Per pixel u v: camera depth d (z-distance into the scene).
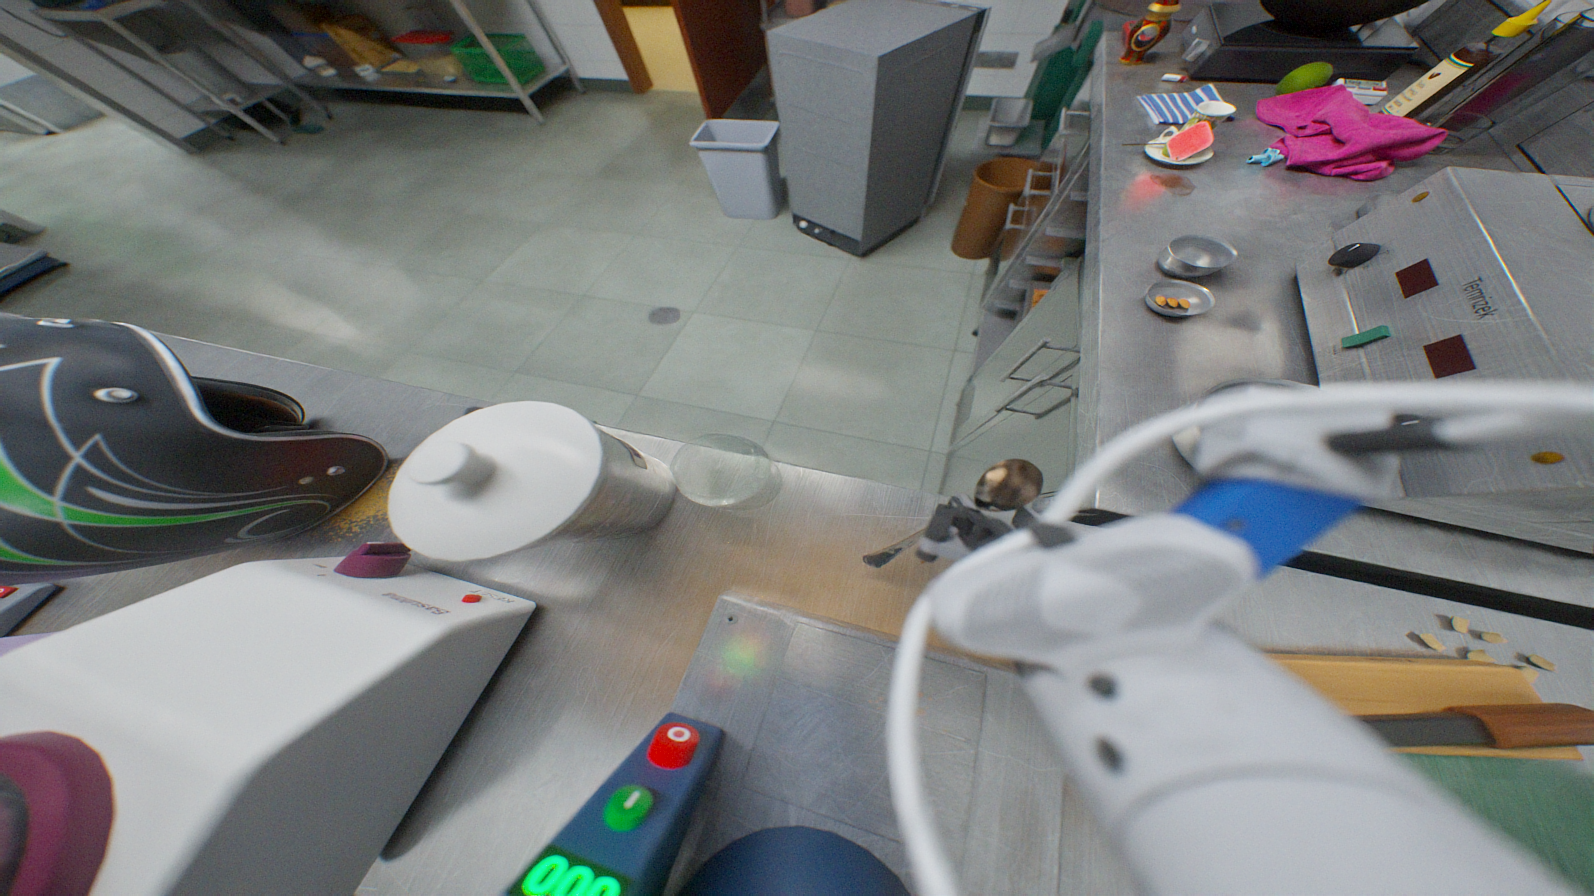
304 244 2.085
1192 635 0.101
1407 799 0.068
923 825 0.087
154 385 0.278
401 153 2.526
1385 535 0.347
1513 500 0.272
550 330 1.676
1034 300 1.142
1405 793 0.069
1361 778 0.072
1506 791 0.265
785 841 0.242
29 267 2.008
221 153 2.663
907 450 1.313
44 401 0.243
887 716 0.275
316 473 0.362
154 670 0.216
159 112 2.521
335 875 0.241
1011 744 0.269
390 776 0.256
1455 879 0.057
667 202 2.097
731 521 0.384
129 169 2.619
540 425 0.257
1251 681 0.091
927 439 1.329
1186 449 0.356
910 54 1.074
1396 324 0.363
